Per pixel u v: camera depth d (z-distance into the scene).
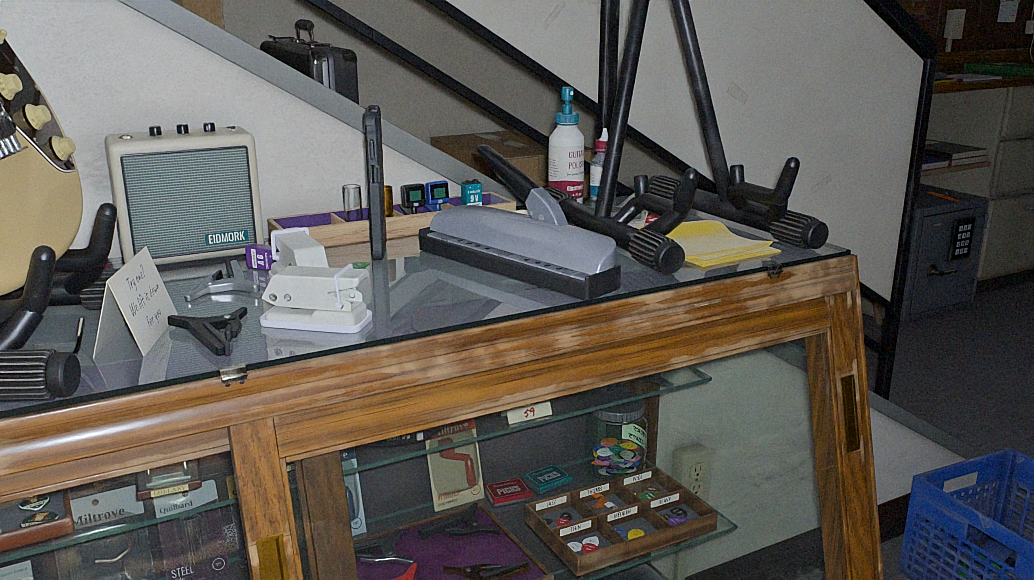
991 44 3.839
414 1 2.584
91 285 0.900
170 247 1.049
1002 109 3.428
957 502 1.831
